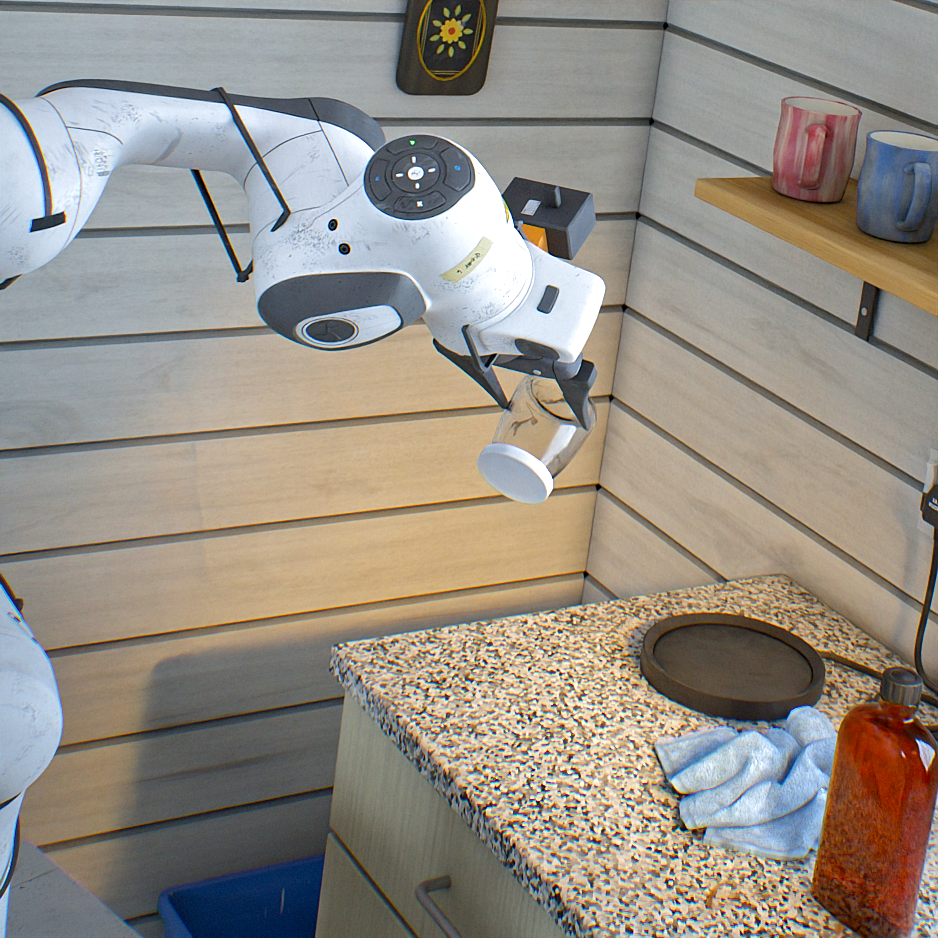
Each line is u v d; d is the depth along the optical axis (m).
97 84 1.331
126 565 2.248
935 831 1.779
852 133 2.024
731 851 1.703
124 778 2.311
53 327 2.134
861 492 2.161
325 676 2.428
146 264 2.174
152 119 1.344
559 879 1.629
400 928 1.879
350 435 2.366
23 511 2.165
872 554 2.146
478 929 1.759
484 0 2.300
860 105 2.169
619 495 2.545
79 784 2.281
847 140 2.020
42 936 1.602
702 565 2.403
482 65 2.325
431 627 2.496
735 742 1.766
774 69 2.296
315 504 2.362
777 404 2.283
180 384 2.230
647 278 2.497
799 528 2.250
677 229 2.445
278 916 2.417
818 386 2.222
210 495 2.284
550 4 2.373
